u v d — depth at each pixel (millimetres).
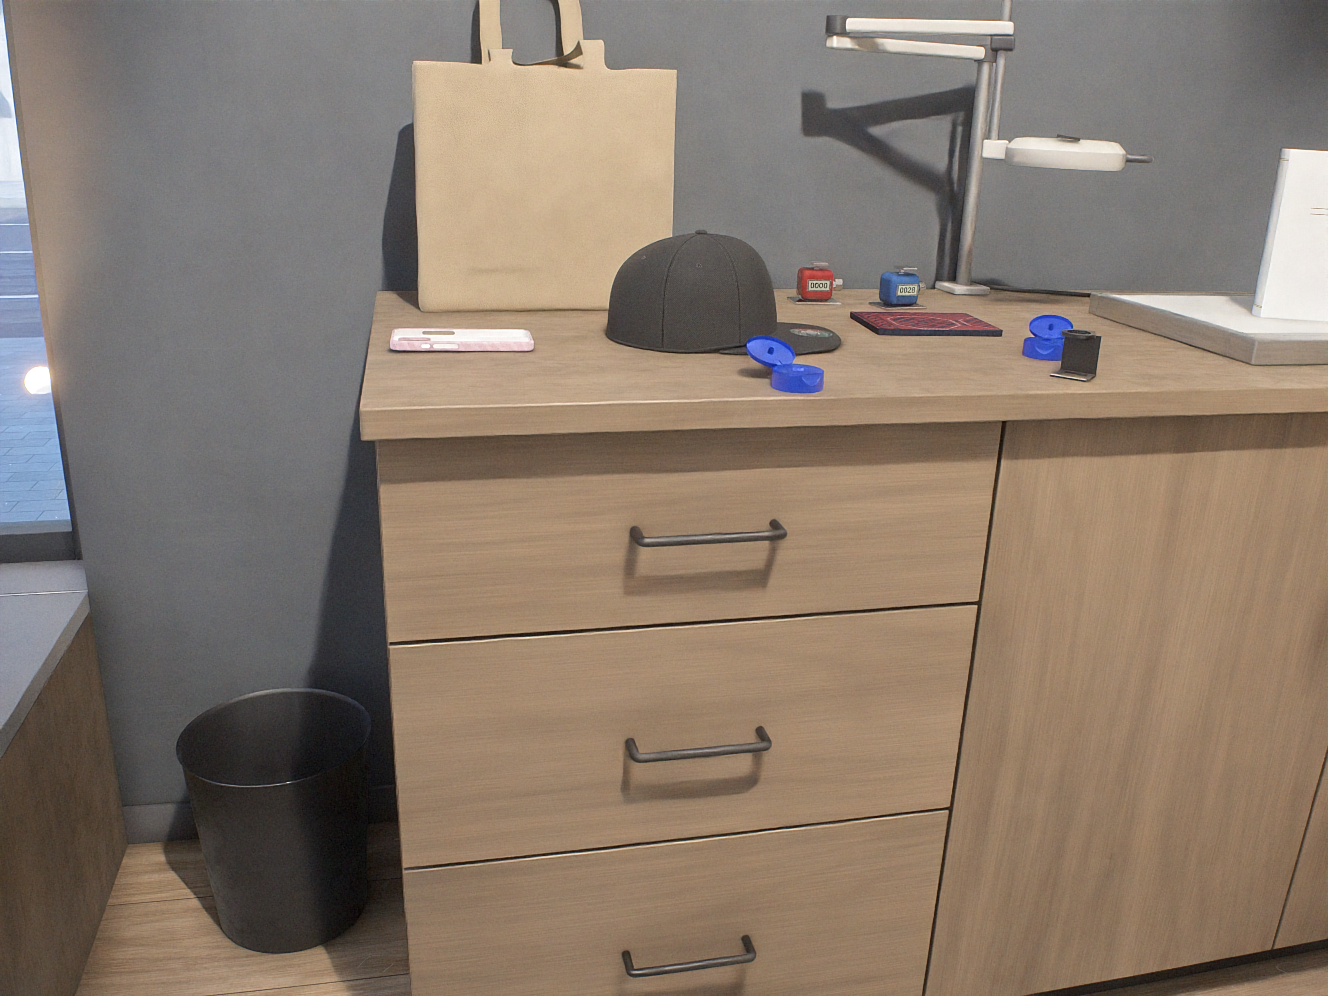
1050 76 1711
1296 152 1339
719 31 1583
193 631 1699
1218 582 1256
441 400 983
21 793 1323
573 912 1207
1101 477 1174
